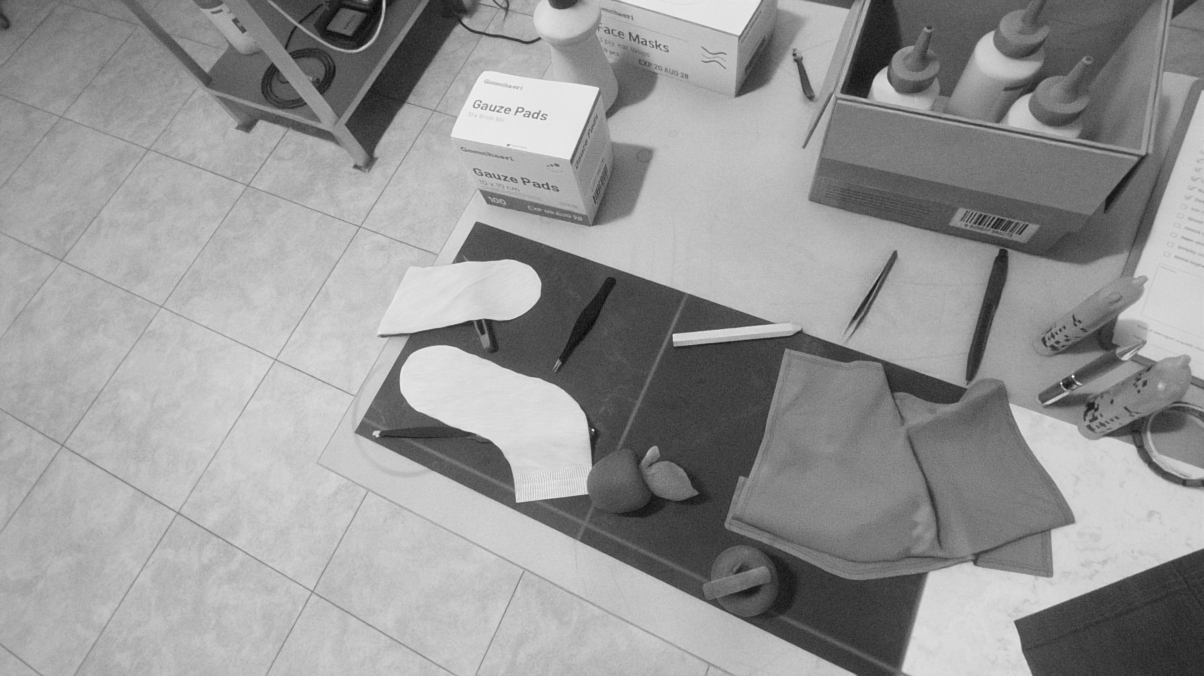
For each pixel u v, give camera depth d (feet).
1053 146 1.526
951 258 1.965
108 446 5.029
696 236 2.124
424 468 1.964
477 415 1.985
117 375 5.266
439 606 4.210
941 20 1.927
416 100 5.912
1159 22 1.598
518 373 2.027
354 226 5.476
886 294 1.953
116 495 4.860
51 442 5.121
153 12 6.967
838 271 2.004
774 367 1.915
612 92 2.304
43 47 7.023
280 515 4.606
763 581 1.506
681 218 2.158
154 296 5.514
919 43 1.619
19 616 4.614
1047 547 1.632
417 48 6.163
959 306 1.906
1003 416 1.748
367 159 5.660
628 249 2.144
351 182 5.662
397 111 5.896
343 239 5.442
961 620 1.603
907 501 1.636
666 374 1.957
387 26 5.528
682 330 2.003
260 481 4.727
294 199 5.687
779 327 1.920
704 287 2.051
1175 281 1.826
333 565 4.414
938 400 1.810
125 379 5.240
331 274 5.325
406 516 4.467
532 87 1.982
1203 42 4.926
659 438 1.887
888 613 1.633
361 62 5.411
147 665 4.348
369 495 4.563
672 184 2.214
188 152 6.097
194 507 4.728
